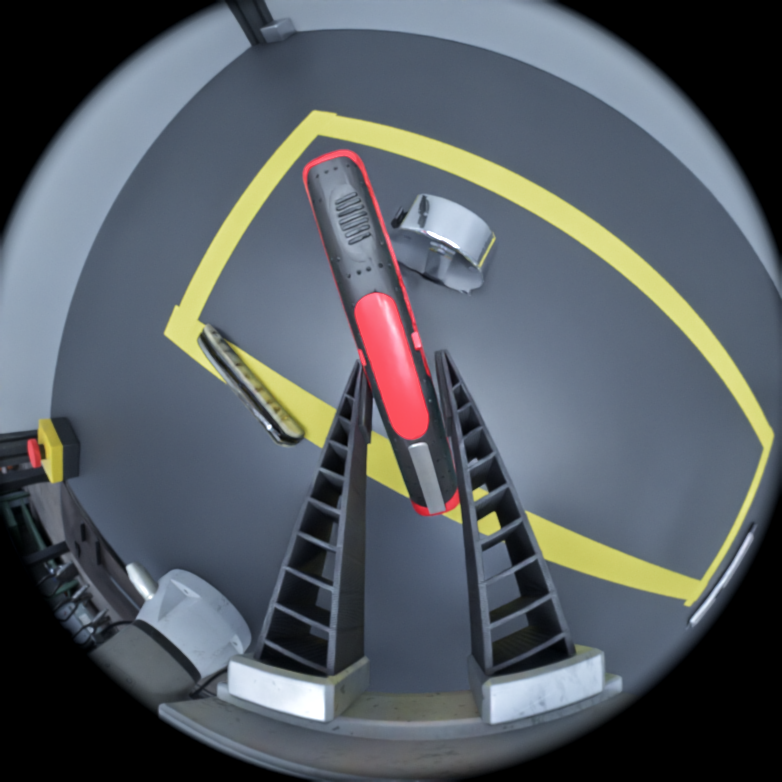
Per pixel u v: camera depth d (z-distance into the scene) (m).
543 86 0.173
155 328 0.216
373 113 0.194
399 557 0.188
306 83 0.203
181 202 0.216
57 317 0.229
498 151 0.181
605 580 0.166
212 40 0.162
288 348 0.198
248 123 0.210
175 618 0.151
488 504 0.067
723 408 0.151
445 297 0.186
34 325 0.189
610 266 0.171
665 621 0.147
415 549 0.187
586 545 0.171
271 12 0.162
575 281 0.175
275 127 0.205
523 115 0.178
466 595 0.182
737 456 0.144
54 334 0.233
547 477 0.177
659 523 0.161
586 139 0.170
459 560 0.183
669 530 0.158
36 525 1.440
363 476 0.089
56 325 0.232
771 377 0.132
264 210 0.203
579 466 0.174
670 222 0.160
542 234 0.178
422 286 0.188
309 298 0.197
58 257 0.192
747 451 0.141
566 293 0.176
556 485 0.176
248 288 0.203
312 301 0.197
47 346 0.225
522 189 0.179
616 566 0.165
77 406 0.238
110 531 0.232
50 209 0.141
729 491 0.144
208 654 0.145
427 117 0.188
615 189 0.168
